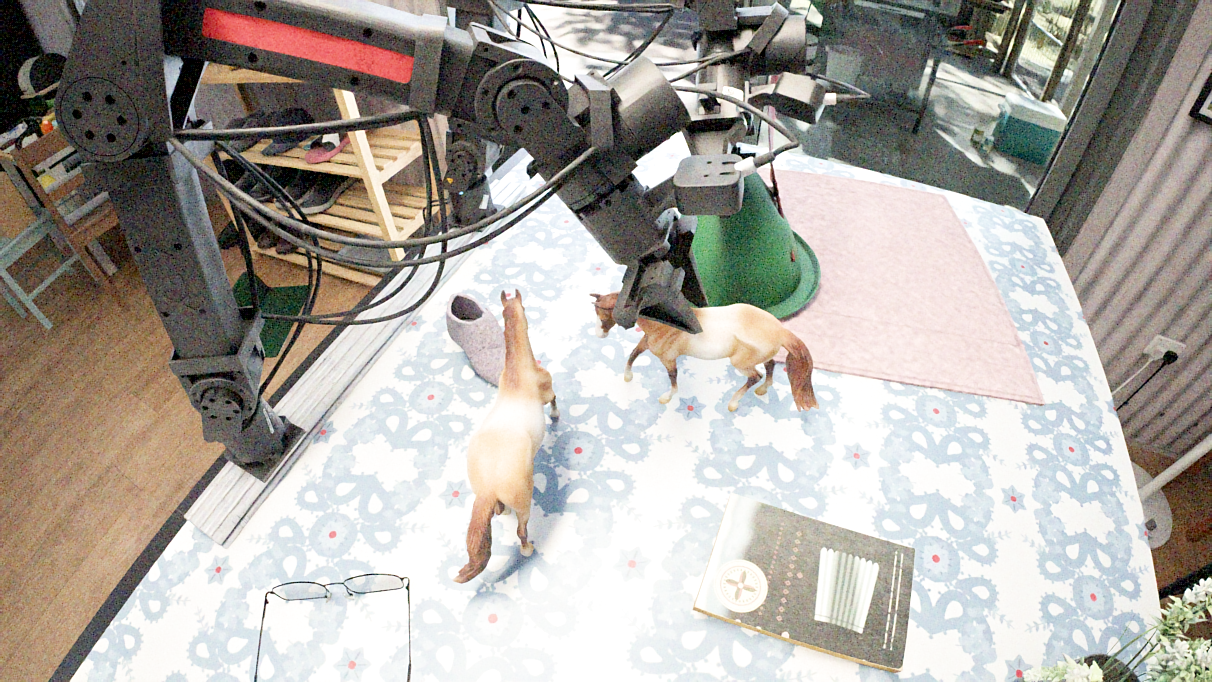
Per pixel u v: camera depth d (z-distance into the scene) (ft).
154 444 4.680
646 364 1.919
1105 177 2.979
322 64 0.833
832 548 1.344
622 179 1.195
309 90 5.540
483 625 1.292
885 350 1.916
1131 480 1.444
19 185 6.554
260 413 1.463
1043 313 2.061
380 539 1.460
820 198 2.681
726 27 1.486
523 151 3.156
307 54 0.813
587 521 1.504
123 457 4.548
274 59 0.794
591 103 1.052
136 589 1.286
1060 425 1.638
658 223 1.280
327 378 1.817
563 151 1.087
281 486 1.576
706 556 1.417
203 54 0.737
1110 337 3.777
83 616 3.339
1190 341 3.361
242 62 0.775
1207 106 2.217
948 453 1.599
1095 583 1.221
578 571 1.398
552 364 1.930
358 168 4.795
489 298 2.192
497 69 0.939
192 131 0.767
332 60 0.837
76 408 5.001
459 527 1.492
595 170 1.176
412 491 1.575
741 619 1.226
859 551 1.331
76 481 4.301
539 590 1.361
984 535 1.385
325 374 1.834
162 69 0.673
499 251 2.419
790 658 1.204
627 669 1.210
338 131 0.886
